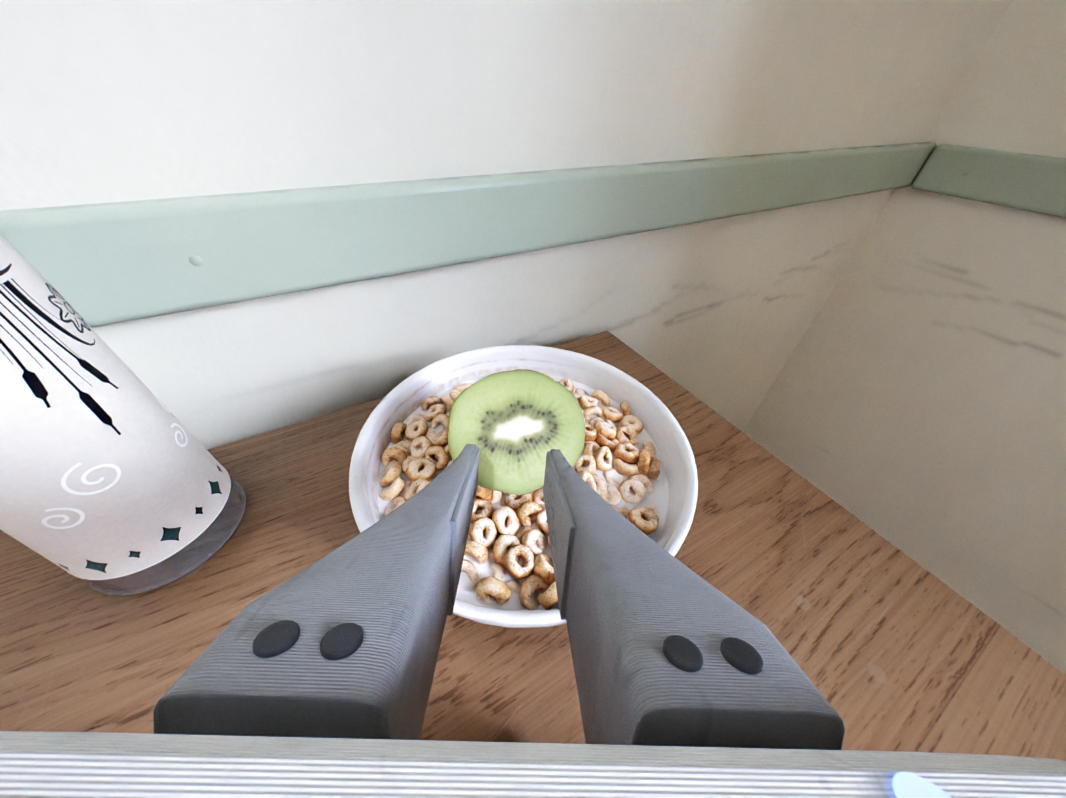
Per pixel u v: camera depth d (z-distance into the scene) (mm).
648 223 333
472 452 114
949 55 434
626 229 324
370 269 238
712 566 199
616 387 228
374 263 237
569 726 148
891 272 597
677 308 466
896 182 517
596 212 298
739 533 214
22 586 179
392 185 220
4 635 164
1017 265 488
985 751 147
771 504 230
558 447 154
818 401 753
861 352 665
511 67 226
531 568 146
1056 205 439
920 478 646
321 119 197
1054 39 418
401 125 216
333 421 270
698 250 419
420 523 68
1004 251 493
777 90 338
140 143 171
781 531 216
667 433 196
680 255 408
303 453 247
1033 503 539
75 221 164
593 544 66
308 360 271
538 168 271
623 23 242
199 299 203
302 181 209
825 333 705
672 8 252
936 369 586
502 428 152
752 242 462
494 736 145
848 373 692
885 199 569
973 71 472
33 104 151
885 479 692
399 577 52
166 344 223
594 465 184
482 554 150
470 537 160
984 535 596
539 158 267
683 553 204
